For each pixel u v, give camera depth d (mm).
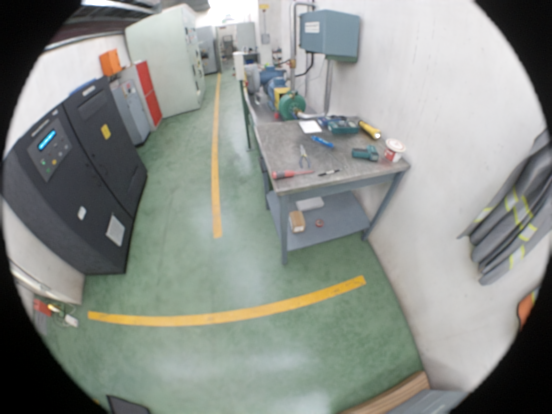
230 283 1340
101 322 936
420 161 843
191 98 3463
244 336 1067
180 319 1115
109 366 660
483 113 390
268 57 4948
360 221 1426
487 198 460
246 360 944
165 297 1223
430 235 841
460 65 398
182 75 3031
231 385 801
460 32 294
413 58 632
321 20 838
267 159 949
